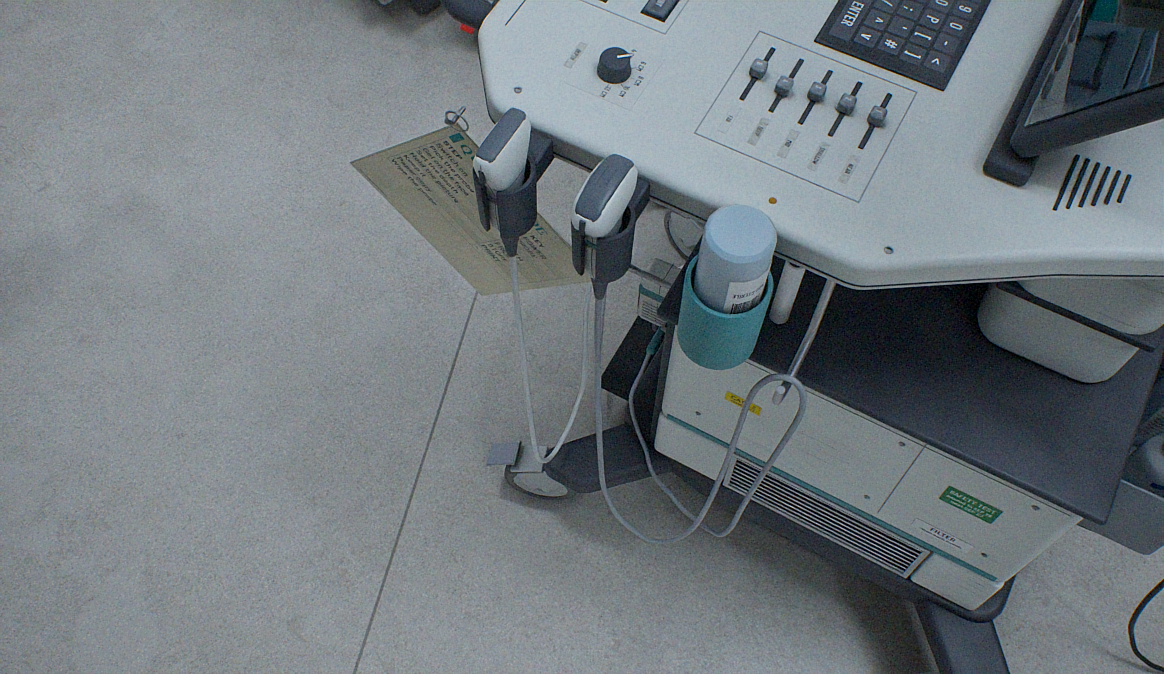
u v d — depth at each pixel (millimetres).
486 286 1141
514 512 1715
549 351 1854
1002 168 842
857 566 1480
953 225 833
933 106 890
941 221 835
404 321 1884
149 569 1676
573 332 1871
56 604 1652
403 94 2132
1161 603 1642
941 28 928
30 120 2104
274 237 1971
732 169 861
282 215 1994
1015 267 830
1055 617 1632
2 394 1822
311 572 1671
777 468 1377
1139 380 1153
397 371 1837
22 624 1638
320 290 1916
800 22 936
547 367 1839
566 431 1518
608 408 1801
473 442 1774
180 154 2063
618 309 1893
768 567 1670
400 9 2241
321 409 1804
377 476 1746
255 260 1947
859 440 1215
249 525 1708
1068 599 1645
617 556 1680
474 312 1892
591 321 1882
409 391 1819
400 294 1911
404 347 1860
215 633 1628
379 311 1894
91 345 1866
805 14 940
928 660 1603
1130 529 1203
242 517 1715
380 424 1790
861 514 1355
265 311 1896
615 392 1658
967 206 842
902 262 820
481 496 1729
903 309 1196
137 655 1614
